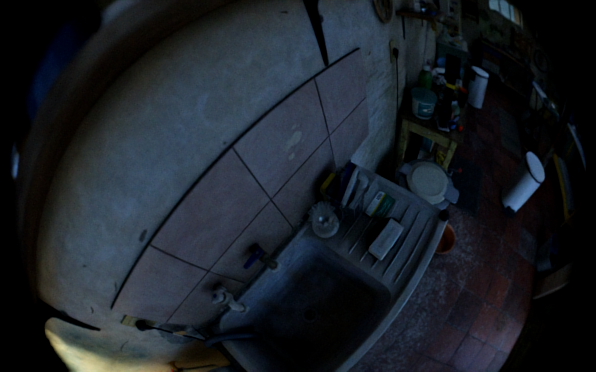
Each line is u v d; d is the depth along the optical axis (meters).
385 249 0.523
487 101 1.763
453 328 0.807
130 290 0.279
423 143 1.249
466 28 1.688
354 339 0.504
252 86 0.344
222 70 0.282
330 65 0.460
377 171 1.221
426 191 0.876
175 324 0.445
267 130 0.414
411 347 0.872
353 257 0.604
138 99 0.198
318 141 0.570
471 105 1.804
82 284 0.169
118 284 0.258
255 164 0.434
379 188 0.703
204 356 0.686
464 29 1.754
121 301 0.259
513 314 0.507
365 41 0.521
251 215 0.499
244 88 0.334
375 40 0.559
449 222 1.273
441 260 1.149
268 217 0.557
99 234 0.207
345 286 0.707
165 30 0.121
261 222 0.543
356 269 0.599
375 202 0.674
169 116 0.254
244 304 0.505
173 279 0.376
